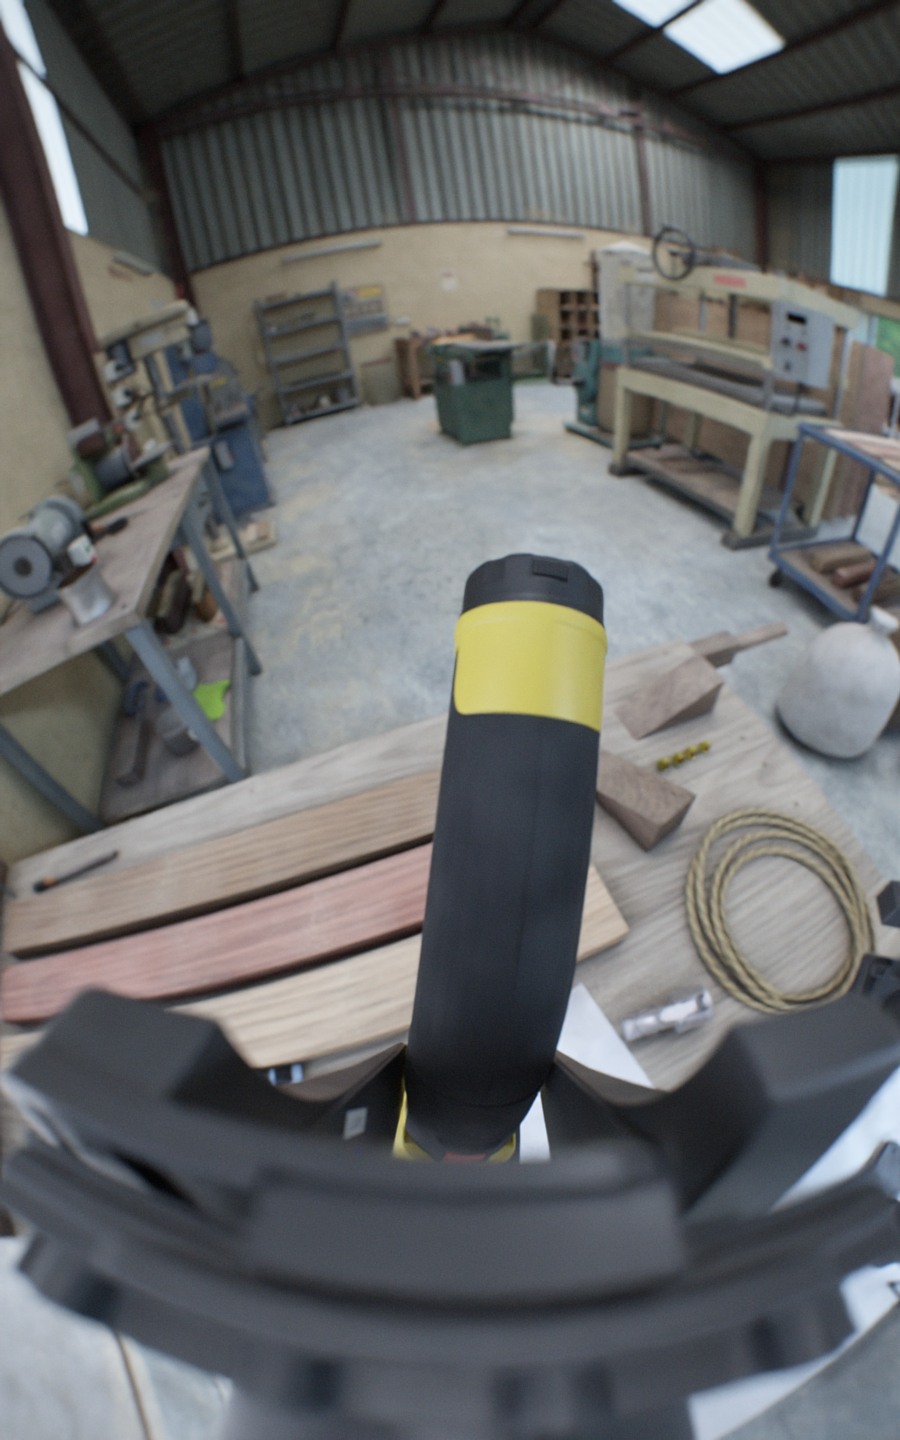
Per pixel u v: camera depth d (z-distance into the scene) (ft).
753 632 2.829
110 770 4.191
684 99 6.186
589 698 0.344
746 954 1.521
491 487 9.107
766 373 4.557
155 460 4.484
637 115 7.476
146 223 7.727
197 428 8.471
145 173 6.113
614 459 8.965
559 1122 0.302
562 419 12.712
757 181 9.640
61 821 3.434
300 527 8.940
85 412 4.611
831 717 3.687
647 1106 0.165
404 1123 0.388
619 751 2.210
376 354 16.377
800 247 11.831
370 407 16.999
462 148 9.374
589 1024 1.470
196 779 3.973
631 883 1.790
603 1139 0.203
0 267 1.911
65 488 4.396
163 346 5.236
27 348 3.040
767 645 5.275
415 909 1.703
